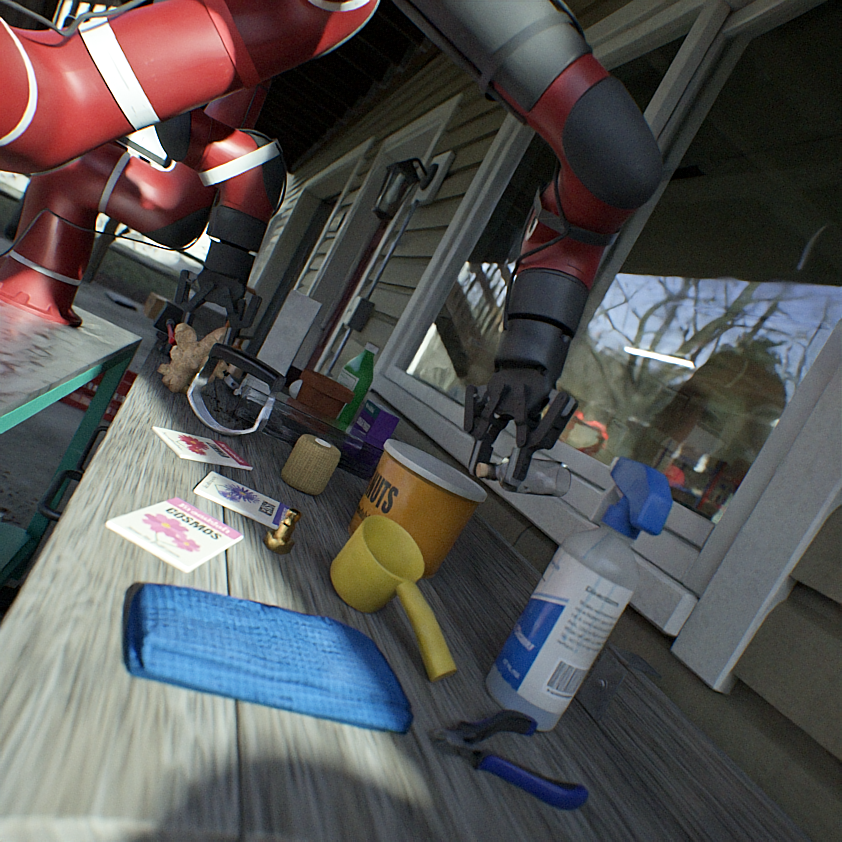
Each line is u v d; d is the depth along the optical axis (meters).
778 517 0.608
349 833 0.326
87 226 1.278
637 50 1.395
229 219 0.977
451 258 1.774
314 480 0.842
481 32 0.526
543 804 0.442
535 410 0.627
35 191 1.208
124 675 0.351
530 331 0.627
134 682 0.349
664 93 1.180
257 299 1.021
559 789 0.443
